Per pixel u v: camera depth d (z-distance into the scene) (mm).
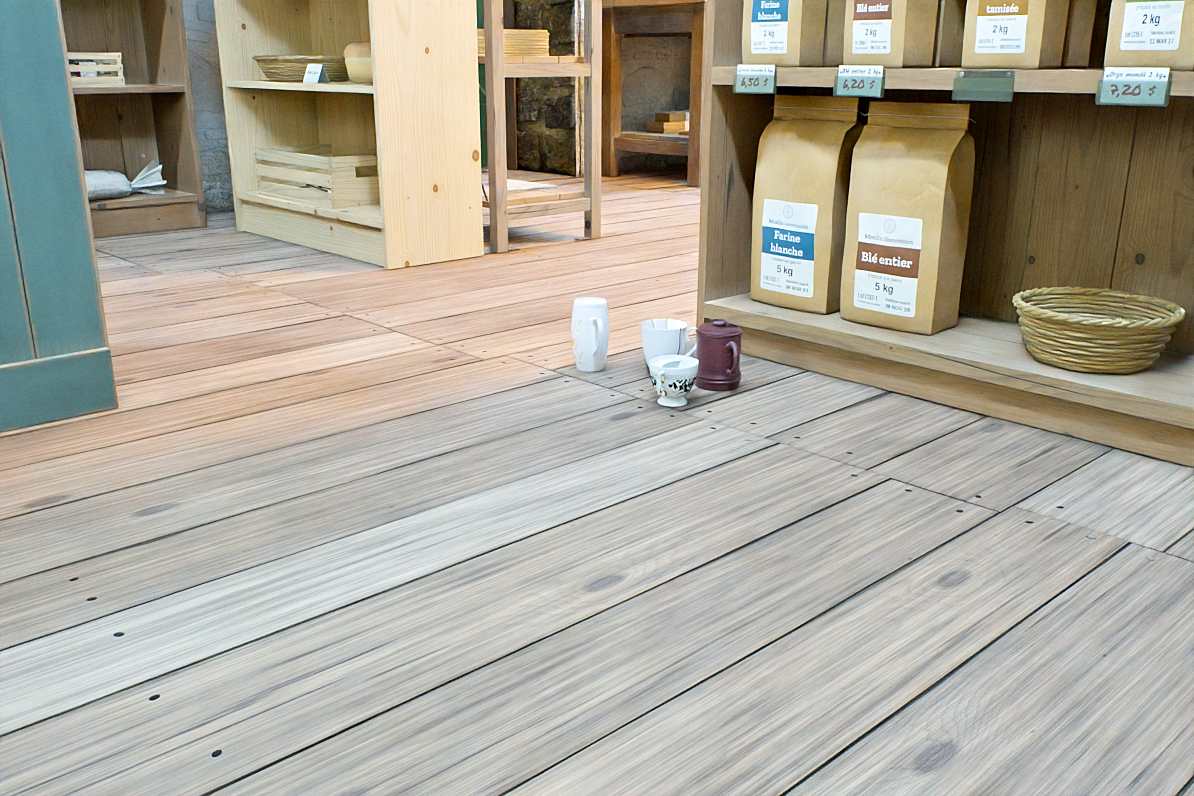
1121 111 1876
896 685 1064
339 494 1529
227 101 3679
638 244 3578
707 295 2274
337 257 3335
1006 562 1325
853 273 2067
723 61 2141
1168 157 1836
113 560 1328
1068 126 1948
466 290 2867
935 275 1959
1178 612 1207
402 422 1831
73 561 1327
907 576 1290
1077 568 1308
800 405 1925
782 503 1500
